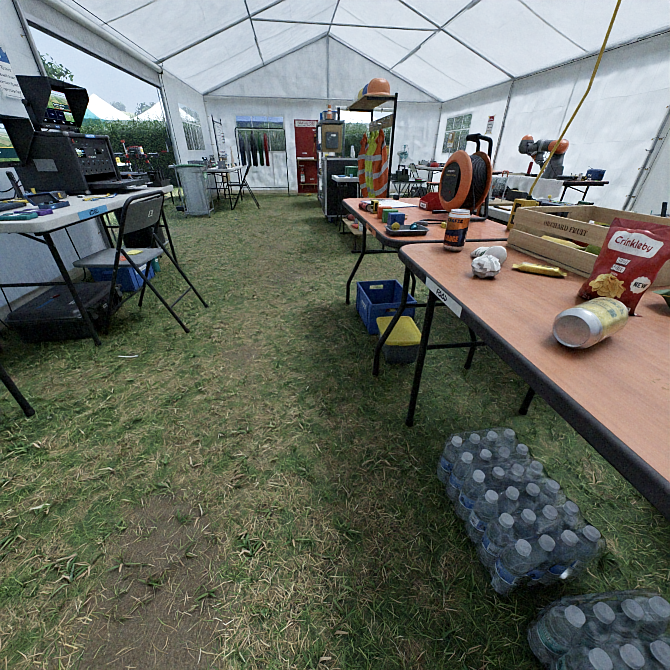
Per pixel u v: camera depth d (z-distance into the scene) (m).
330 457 1.171
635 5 3.158
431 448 1.214
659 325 0.564
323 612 0.778
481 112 6.346
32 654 0.709
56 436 1.250
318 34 6.900
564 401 0.397
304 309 2.282
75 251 2.714
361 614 0.775
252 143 7.389
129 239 3.255
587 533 0.757
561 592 0.815
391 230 1.141
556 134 4.601
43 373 1.603
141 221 1.723
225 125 7.549
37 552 0.889
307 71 7.260
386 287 2.235
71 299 1.926
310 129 7.673
